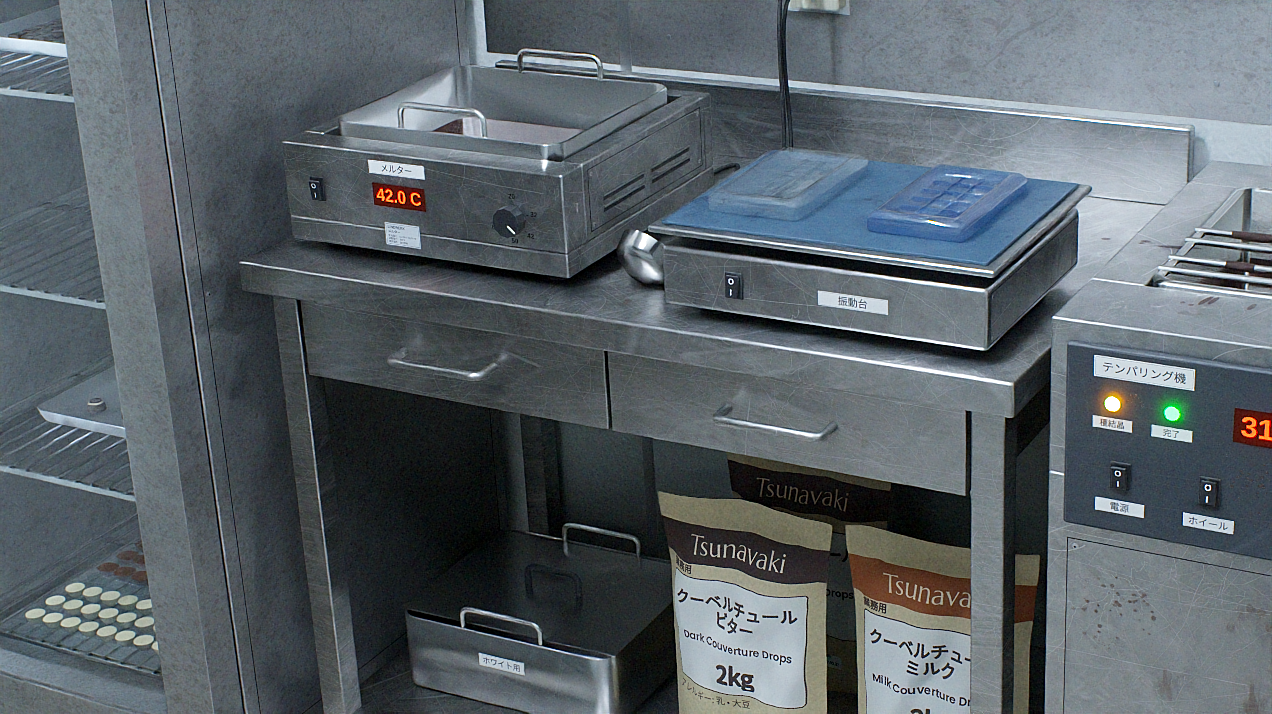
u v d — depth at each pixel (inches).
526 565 121.20
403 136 104.18
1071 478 88.12
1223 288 87.78
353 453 119.71
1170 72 105.23
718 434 97.24
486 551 123.02
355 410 119.30
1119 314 86.34
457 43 122.72
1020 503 117.79
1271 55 102.52
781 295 92.94
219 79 105.71
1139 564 88.50
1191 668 89.00
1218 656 88.19
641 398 98.67
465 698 117.05
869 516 111.77
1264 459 83.68
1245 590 86.56
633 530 131.79
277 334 108.48
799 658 107.37
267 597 114.88
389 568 124.34
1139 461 86.35
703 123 109.00
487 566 121.34
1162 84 105.63
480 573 120.62
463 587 119.22
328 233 105.97
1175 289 88.65
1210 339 83.60
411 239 103.48
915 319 90.12
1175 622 88.62
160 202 103.32
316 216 105.97
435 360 103.96
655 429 98.89
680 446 127.81
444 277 102.61
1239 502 84.83
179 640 111.69
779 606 106.63
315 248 107.46
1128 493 87.08
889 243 90.39
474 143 102.23
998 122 109.33
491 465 132.23
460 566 121.51
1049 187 95.97
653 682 116.19
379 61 116.65
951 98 111.44
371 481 121.57
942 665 103.39
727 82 116.71
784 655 107.59
